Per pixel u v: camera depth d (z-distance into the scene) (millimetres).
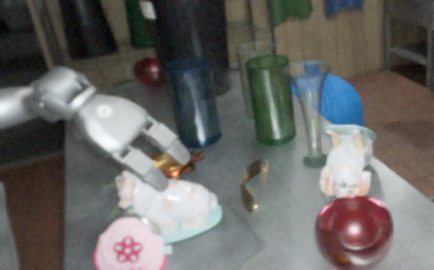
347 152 875
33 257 2046
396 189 893
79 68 2832
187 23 1261
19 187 2581
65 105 670
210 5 1282
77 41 2495
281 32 3423
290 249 754
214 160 1036
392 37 3961
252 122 1209
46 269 1972
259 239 781
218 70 1365
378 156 2660
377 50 3923
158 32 1279
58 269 1966
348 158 863
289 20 3427
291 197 887
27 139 3131
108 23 2594
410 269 700
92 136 674
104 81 2922
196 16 1264
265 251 753
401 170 2510
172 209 787
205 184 947
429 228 784
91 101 690
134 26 2629
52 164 2796
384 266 708
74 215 878
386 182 917
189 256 754
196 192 810
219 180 958
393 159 2621
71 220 864
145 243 671
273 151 1059
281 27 3411
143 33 2636
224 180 957
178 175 983
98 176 1003
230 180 956
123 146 690
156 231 676
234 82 1499
